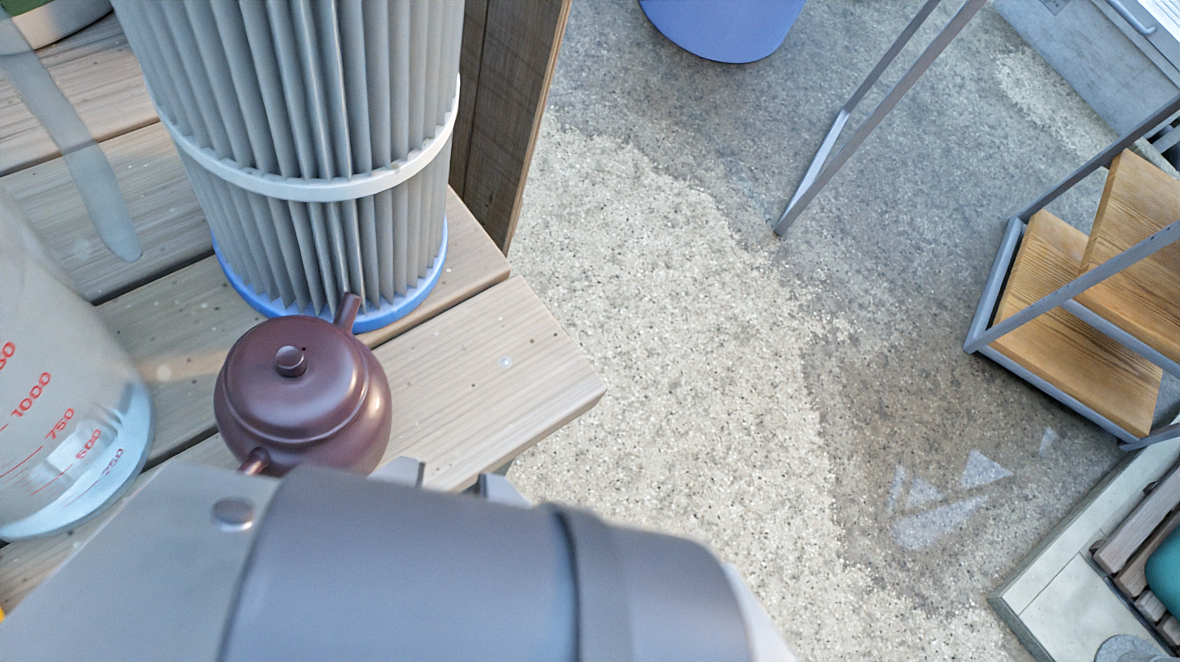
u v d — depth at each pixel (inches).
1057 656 48.83
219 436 12.15
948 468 54.05
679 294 54.35
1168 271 51.19
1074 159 69.03
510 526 2.67
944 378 56.86
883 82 67.23
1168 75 66.86
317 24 7.27
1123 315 48.79
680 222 56.70
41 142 13.27
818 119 63.82
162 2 6.83
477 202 40.63
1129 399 56.63
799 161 61.61
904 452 53.72
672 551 2.86
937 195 63.64
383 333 13.41
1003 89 70.42
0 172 13.01
